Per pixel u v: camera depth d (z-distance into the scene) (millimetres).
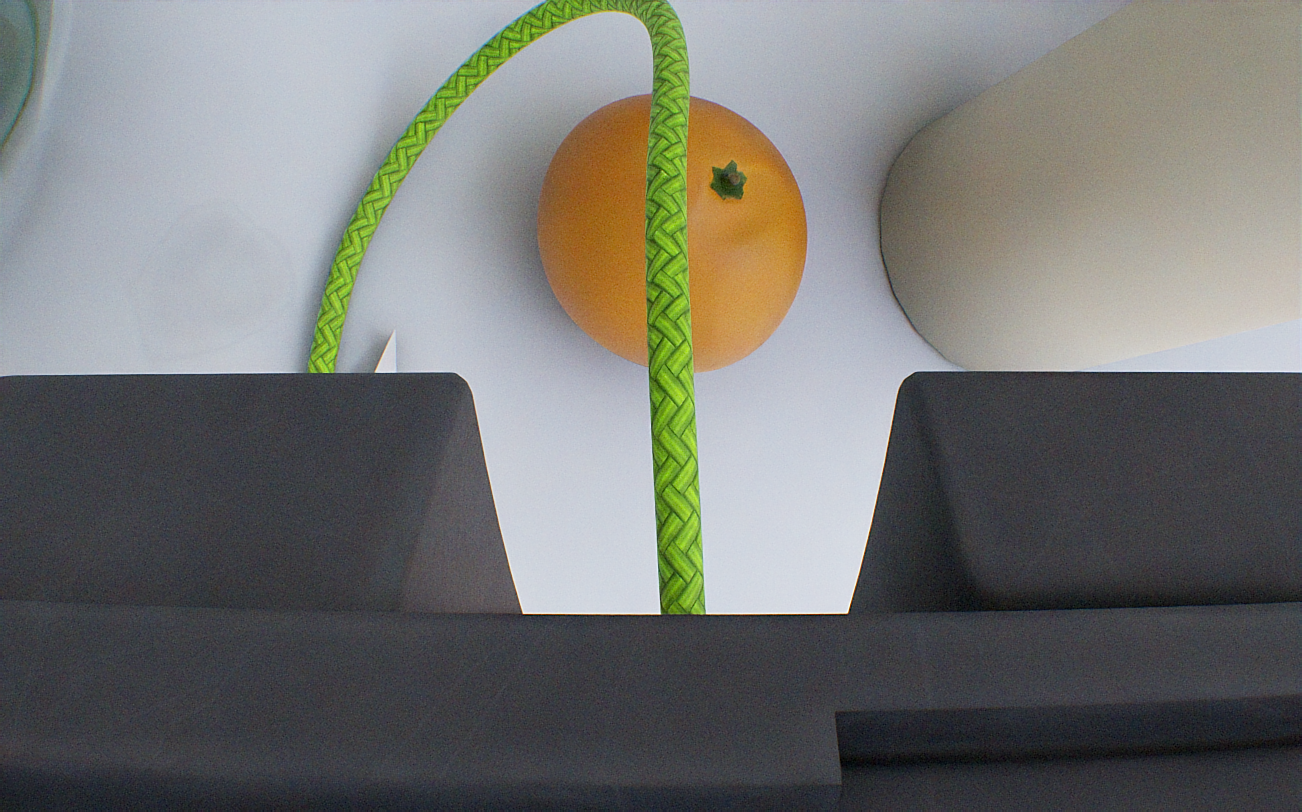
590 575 245
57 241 218
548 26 216
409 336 238
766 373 261
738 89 267
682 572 136
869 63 278
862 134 276
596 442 248
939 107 283
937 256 253
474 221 245
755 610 255
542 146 251
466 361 241
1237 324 209
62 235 219
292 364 230
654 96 165
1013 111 228
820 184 271
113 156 223
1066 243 216
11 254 215
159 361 223
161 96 227
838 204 272
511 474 242
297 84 236
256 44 234
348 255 230
